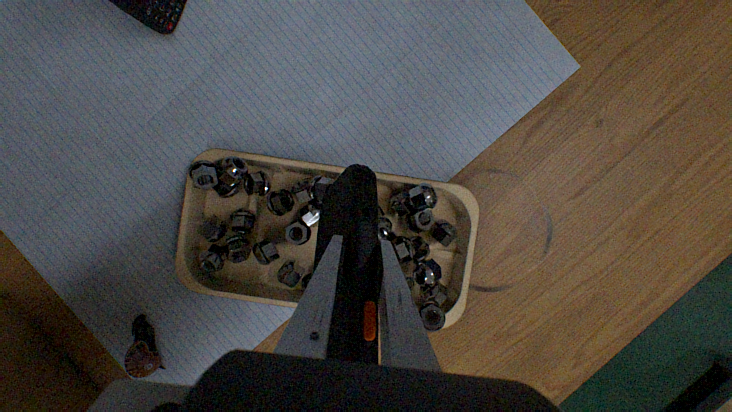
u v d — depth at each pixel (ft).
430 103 1.029
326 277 0.447
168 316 1.052
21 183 1.048
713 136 1.024
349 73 1.029
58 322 1.059
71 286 1.054
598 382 3.877
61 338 1.060
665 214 1.031
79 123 1.042
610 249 1.035
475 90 1.026
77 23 1.035
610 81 1.024
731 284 3.836
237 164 0.950
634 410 3.880
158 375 1.057
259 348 1.054
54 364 1.008
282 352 0.317
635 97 1.024
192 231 1.001
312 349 0.325
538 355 1.045
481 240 1.039
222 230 0.971
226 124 1.037
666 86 1.023
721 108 1.022
